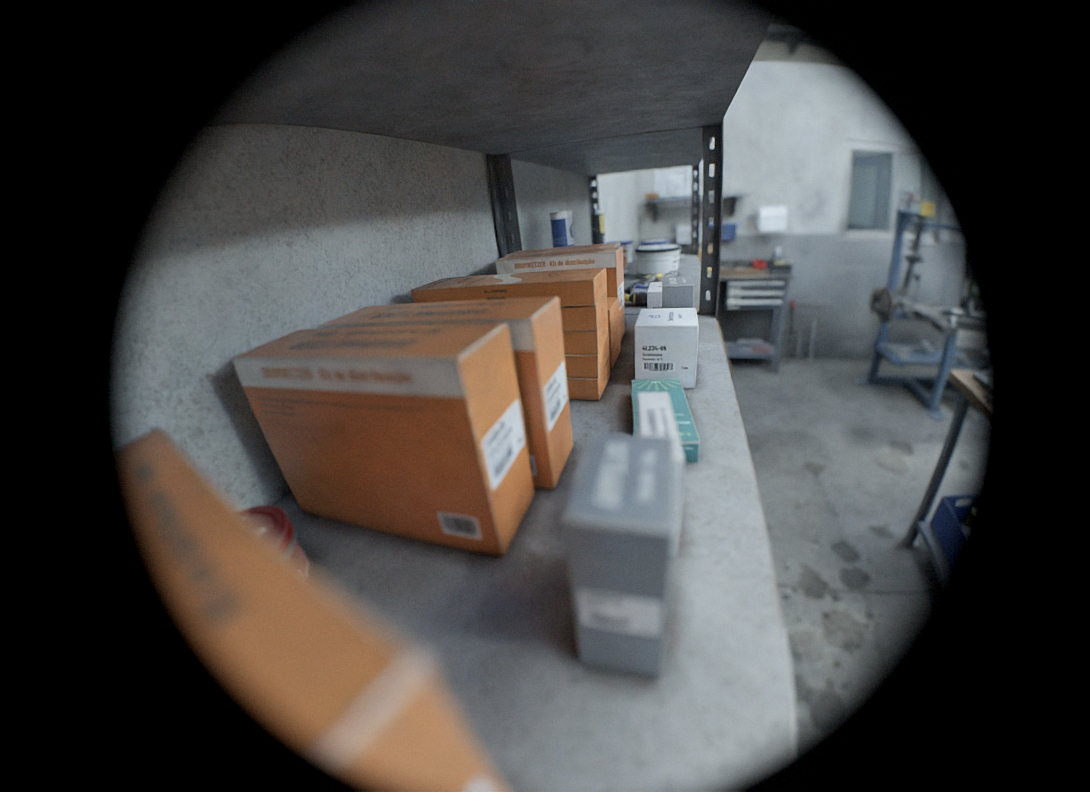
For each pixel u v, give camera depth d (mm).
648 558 159
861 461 2200
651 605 172
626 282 1240
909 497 1864
